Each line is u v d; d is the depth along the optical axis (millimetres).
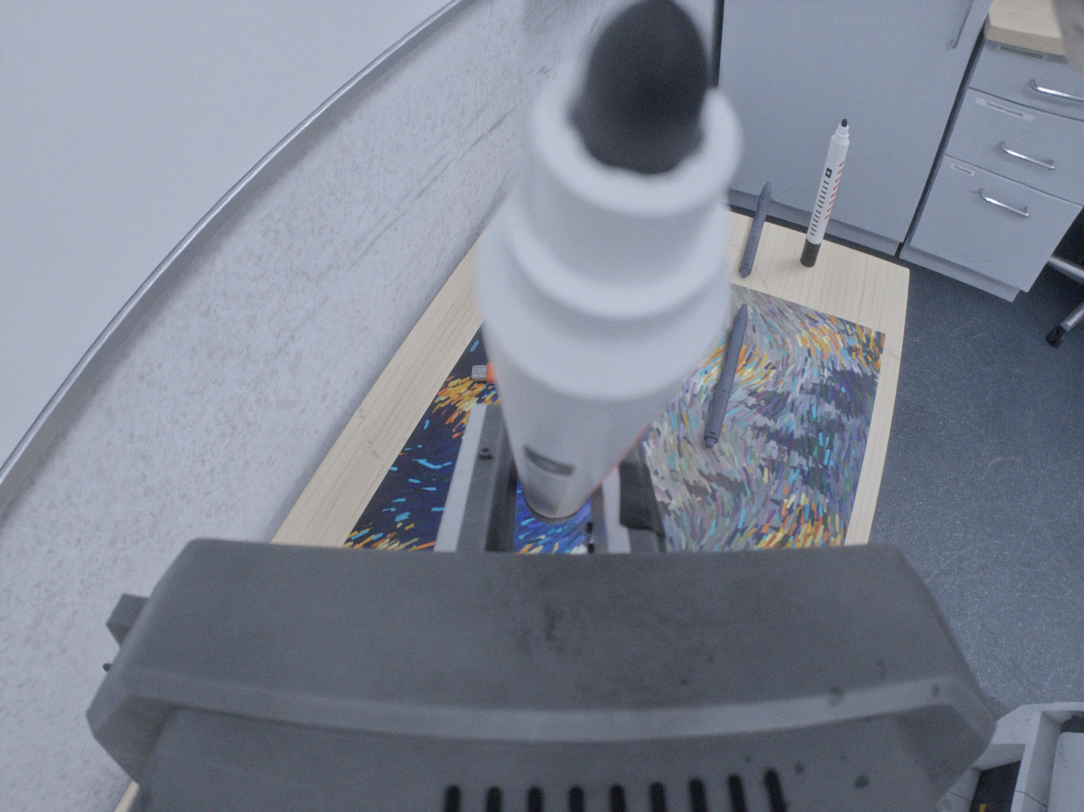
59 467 284
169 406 351
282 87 332
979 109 1118
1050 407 1321
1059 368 1380
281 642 63
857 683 57
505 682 60
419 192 526
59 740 313
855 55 1184
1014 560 1135
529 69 621
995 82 1053
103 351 277
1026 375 1380
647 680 60
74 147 228
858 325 521
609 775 53
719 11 1333
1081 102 995
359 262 484
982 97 1094
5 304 222
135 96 246
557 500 99
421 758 55
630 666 61
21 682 282
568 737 56
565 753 56
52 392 258
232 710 57
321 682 59
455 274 592
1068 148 1070
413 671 61
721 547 430
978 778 632
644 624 66
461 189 587
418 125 489
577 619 67
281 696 58
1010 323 1473
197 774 51
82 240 250
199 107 284
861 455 456
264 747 55
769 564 73
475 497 104
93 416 298
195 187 304
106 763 354
